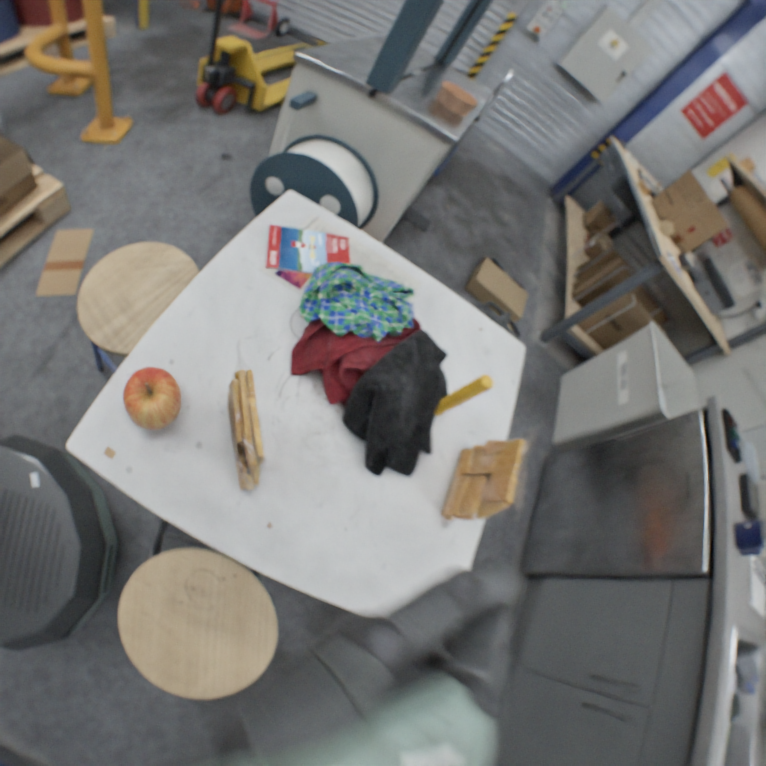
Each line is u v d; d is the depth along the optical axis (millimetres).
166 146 1409
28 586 516
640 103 1957
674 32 1409
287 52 2088
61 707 557
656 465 1014
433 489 531
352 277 515
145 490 368
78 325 995
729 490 732
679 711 500
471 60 2260
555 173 2876
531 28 1828
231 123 1646
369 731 69
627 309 1662
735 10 1084
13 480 582
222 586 573
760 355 1172
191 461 406
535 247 2393
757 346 1203
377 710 77
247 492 423
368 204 1110
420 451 516
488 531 1389
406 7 608
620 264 1670
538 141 2690
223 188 1458
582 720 693
